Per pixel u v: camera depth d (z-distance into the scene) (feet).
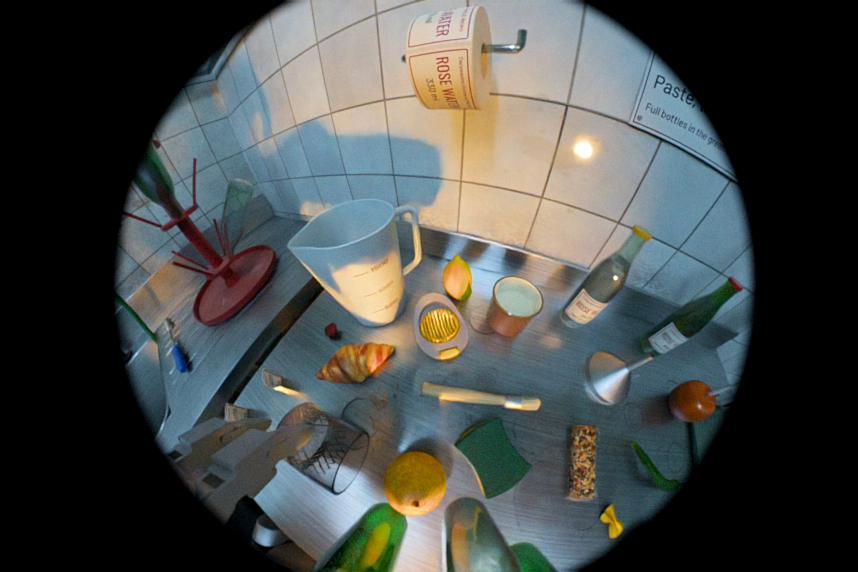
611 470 0.462
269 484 0.448
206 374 0.697
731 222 0.335
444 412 0.759
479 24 0.264
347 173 1.272
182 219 0.656
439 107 0.540
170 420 0.434
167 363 0.673
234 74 0.698
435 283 1.301
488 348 0.971
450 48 0.304
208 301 1.086
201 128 0.898
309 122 1.003
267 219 2.143
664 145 0.395
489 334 1.028
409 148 0.974
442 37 0.285
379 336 1.032
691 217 0.484
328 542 0.331
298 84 0.772
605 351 0.831
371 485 0.530
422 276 1.349
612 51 0.270
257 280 1.249
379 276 0.787
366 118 0.895
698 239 0.510
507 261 1.238
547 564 0.251
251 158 1.513
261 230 1.935
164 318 0.939
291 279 1.271
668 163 0.428
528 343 0.976
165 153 0.677
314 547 0.302
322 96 0.827
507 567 0.274
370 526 0.407
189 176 1.009
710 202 0.378
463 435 0.664
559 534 0.332
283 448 0.251
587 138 0.574
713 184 0.328
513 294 1.052
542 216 0.961
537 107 0.581
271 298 1.141
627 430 0.565
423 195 1.193
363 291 0.798
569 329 1.015
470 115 0.725
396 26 0.454
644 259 0.783
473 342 0.999
